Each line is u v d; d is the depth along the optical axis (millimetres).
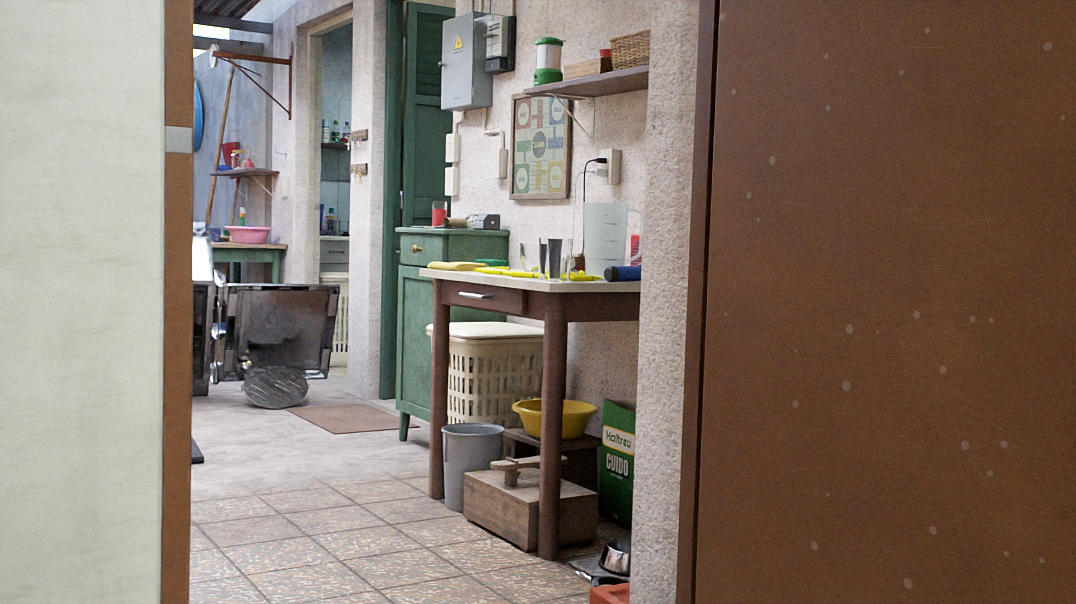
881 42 1376
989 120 1250
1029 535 1215
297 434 4389
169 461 1253
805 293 1488
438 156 5343
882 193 1377
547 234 3810
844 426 1434
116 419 1218
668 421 1867
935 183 1311
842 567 1441
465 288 3171
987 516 1259
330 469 3783
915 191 1335
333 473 3726
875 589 1396
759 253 1562
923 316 1327
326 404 5133
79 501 1204
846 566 1435
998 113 1240
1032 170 1206
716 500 1646
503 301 2973
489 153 4177
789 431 1517
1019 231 1220
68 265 1179
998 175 1241
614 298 2884
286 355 5270
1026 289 1213
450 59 4248
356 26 5358
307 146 6225
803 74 1487
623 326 3416
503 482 3065
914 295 1338
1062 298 1179
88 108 1178
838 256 1438
